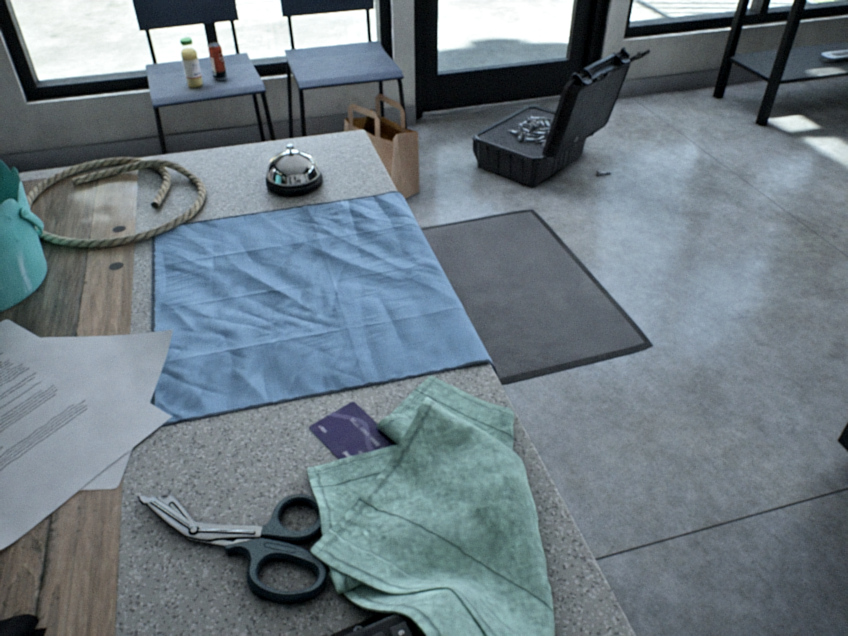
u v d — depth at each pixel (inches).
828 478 70.57
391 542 22.25
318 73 109.86
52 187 41.23
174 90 104.61
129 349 30.03
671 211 111.15
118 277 34.18
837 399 79.08
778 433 75.21
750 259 100.68
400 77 109.78
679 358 84.49
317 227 37.58
